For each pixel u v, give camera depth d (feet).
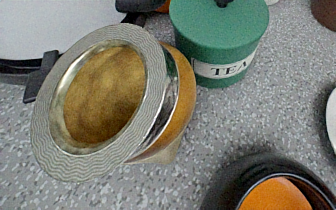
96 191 0.504
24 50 0.577
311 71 0.876
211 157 0.594
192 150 0.599
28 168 0.512
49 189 0.492
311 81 0.840
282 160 0.465
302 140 0.670
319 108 0.761
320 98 0.792
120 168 0.542
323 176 0.608
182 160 0.577
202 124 0.653
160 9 0.869
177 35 0.598
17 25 0.524
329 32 1.078
